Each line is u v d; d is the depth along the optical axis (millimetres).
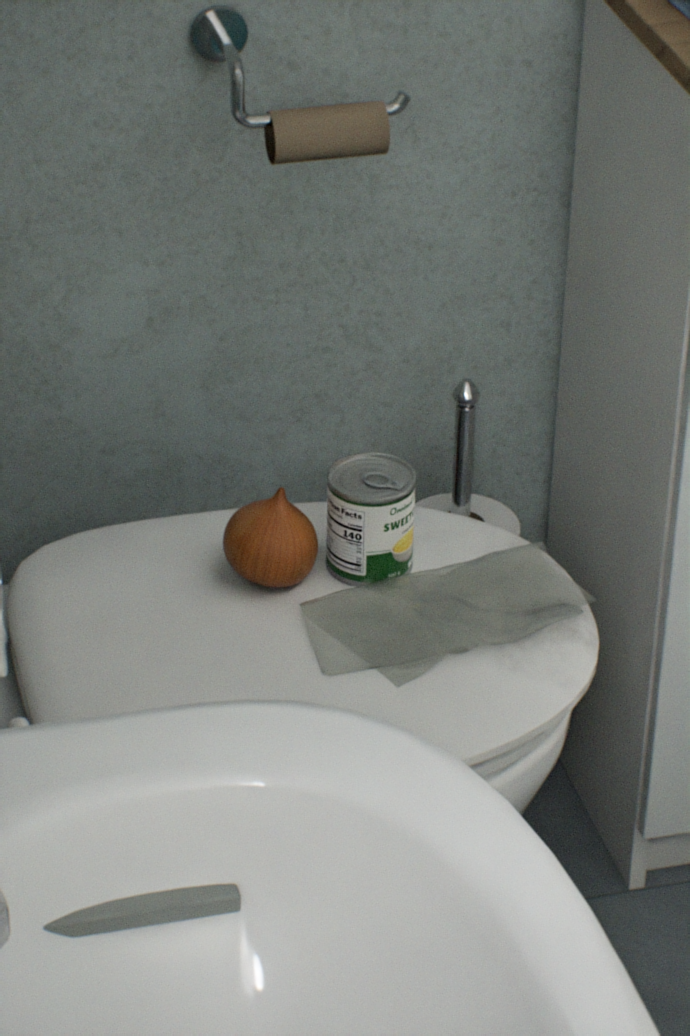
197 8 2120
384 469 1982
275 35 2150
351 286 2298
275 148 2137
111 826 1188
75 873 1186
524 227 2311
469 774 1199
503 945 1115
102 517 2363
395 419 2386
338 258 2280
